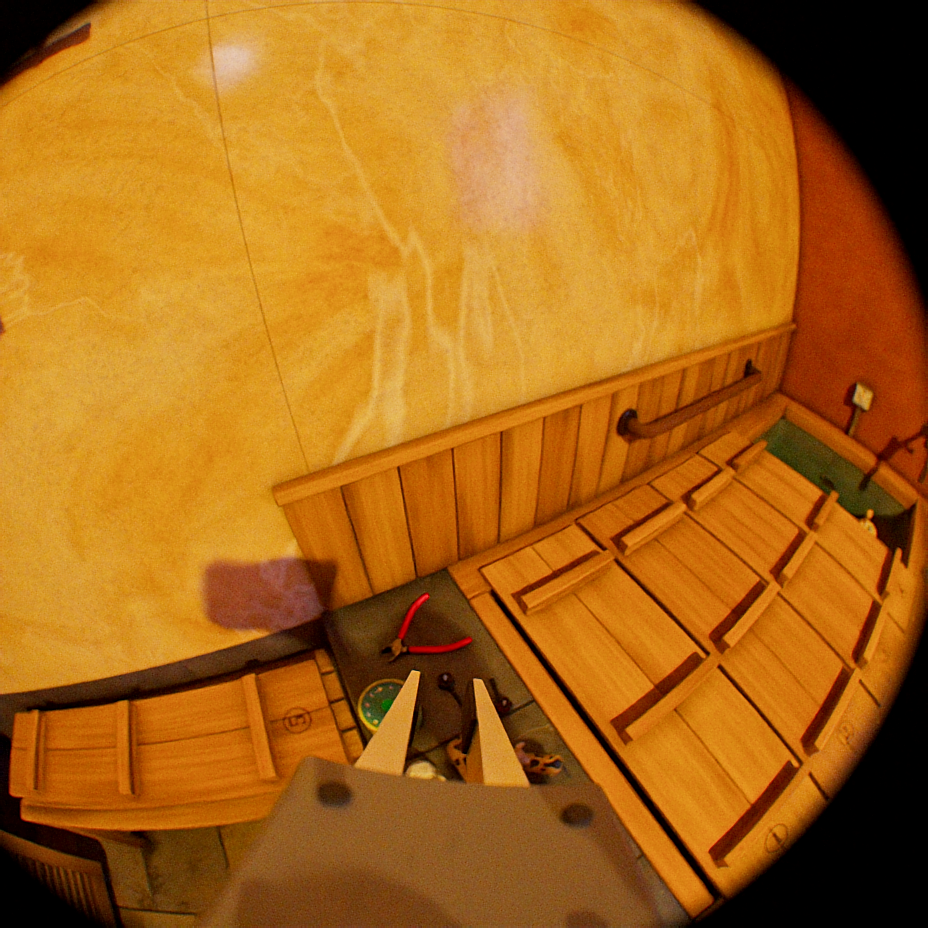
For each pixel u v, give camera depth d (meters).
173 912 0.426
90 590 0.535
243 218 0.380
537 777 0.431
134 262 0.355
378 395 0.564
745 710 0.385
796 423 1.044
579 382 0.695
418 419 0.608
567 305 0.598
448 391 0.602
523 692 0.555
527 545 0.814
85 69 0.183
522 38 0.323
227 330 0.442
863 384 0.733
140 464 0.479
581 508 0.873
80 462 0.439
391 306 0.503
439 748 0.501
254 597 0.672
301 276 0.442
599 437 0.779
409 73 0.334
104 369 0.400
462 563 0.804
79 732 0.533
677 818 0.294
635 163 0.490
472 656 0.628
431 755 0.492
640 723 0.421
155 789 0.460
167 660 0.679
